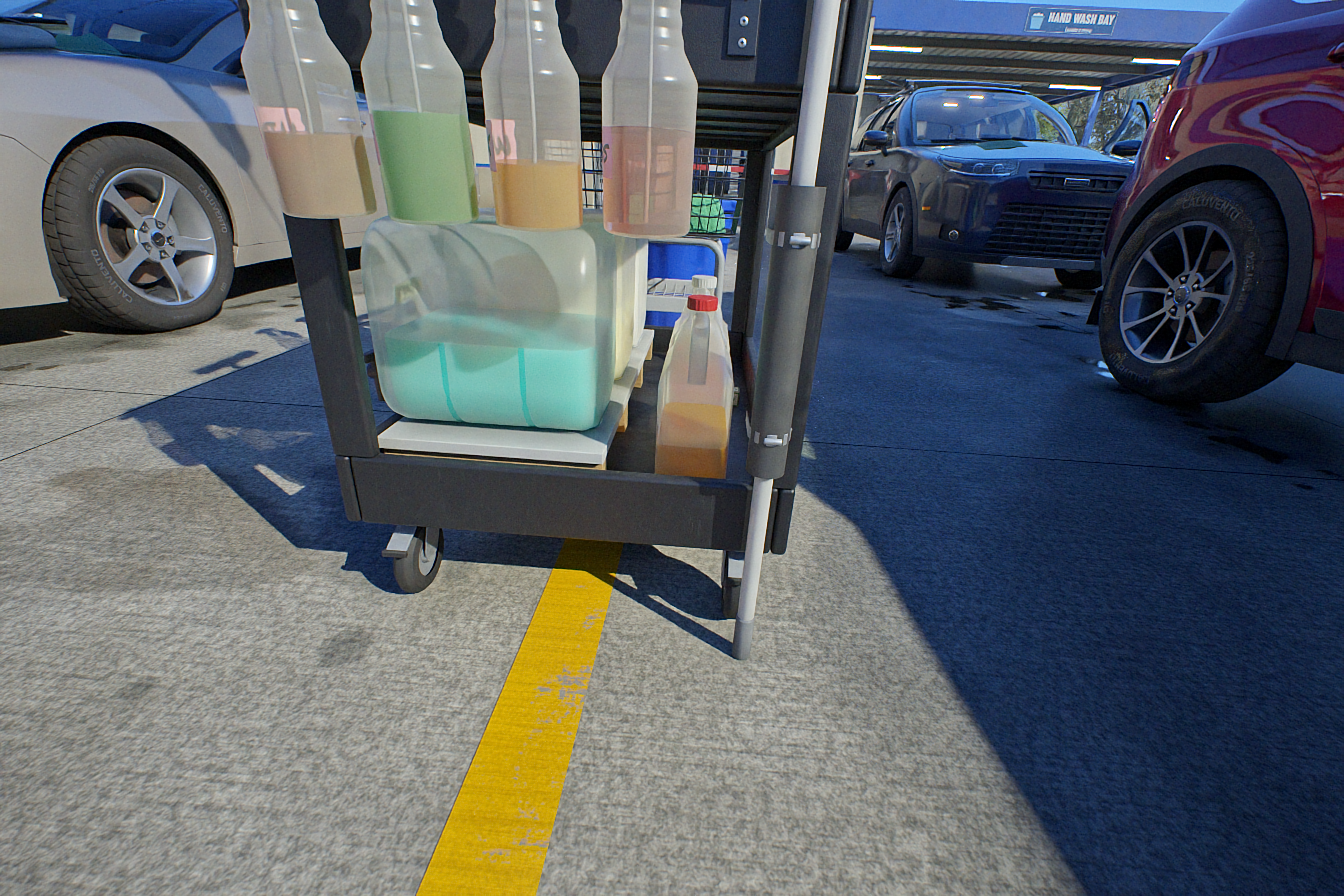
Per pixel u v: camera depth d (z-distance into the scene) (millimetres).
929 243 4510
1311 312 1570
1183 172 2000
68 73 1838
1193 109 2023
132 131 2185
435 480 773
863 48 549
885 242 5278
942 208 4340
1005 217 4144
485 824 594
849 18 542
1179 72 2279
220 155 2392
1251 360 1775
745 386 1363
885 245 5274
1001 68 13362
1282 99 1691
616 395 1043
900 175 4906
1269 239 1686
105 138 1956
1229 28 1983
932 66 13540
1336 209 1508
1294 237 1604
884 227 5296
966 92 5507
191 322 2306
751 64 559
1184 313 2017
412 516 799
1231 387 1876
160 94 2136
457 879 546
